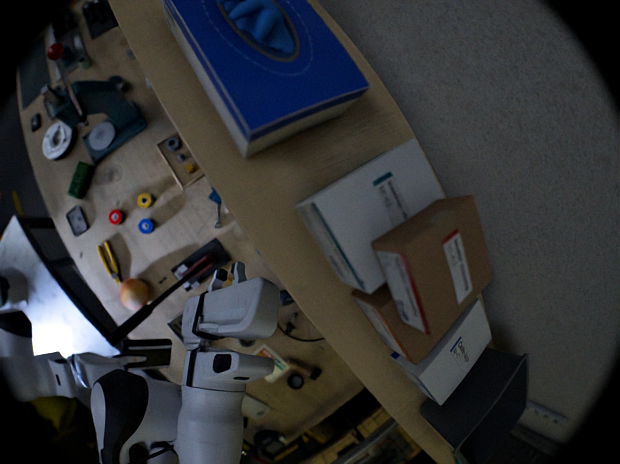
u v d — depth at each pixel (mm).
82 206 554
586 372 170
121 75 566
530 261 231
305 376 807
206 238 694
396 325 190
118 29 529
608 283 127
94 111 414
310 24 154
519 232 230
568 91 99
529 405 320
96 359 321
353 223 173
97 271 576
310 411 817
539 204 187
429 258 148
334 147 227
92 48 502
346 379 864
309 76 155
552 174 157
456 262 158
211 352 249
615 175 91
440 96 221
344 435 1074
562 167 143
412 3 161
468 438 333
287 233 214
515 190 208
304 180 218
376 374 251
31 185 1024
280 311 773
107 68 541
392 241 157
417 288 147
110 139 551
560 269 191
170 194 654
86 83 338
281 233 212
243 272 357
